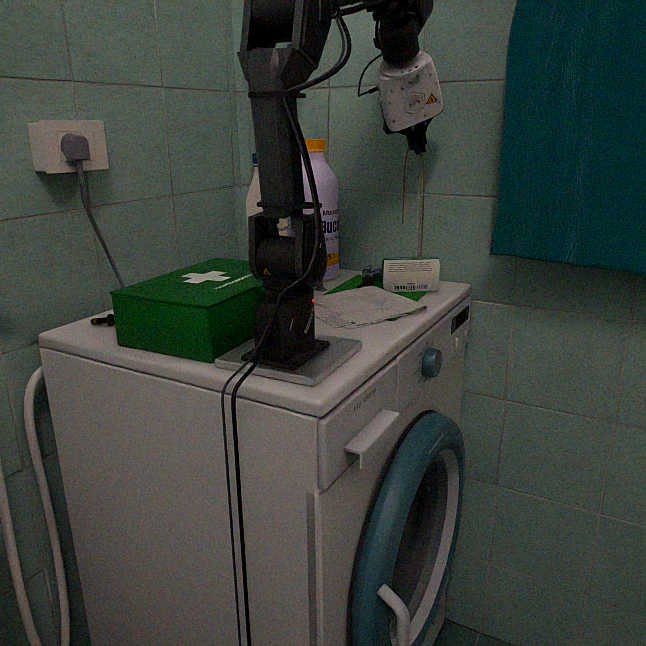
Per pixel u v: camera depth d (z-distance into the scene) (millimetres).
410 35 906
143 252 1151
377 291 1075
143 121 1103
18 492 988
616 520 1170
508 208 1016
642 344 1055
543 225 987
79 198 1007
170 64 1140
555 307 1111
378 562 835
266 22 668
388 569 847
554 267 1092
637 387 1079
